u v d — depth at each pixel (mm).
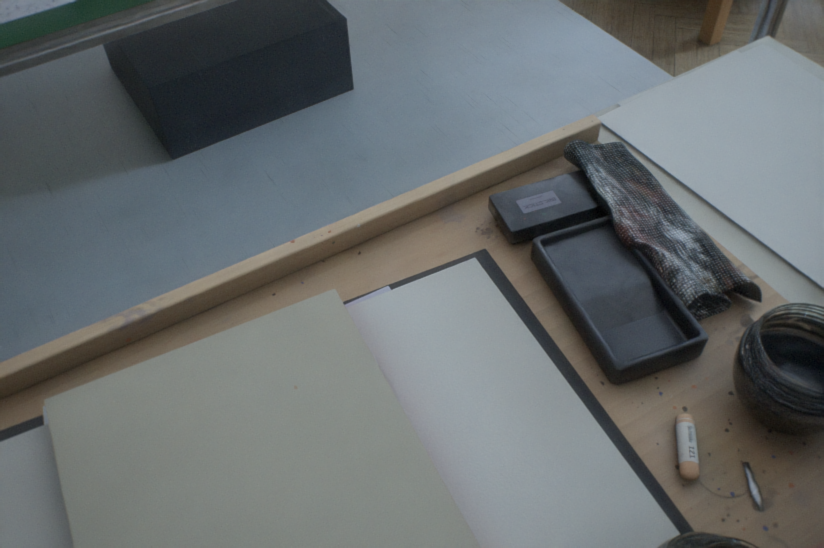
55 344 550
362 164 1532
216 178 1516
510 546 466
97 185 1512
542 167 693
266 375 527
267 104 1593
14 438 522
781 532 470
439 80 1710
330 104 1663
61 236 1422
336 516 460
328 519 459
